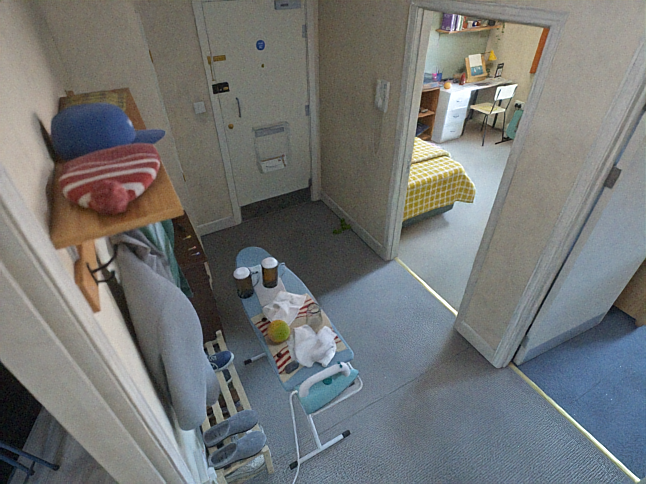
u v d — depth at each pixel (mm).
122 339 999
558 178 1719
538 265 1947
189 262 2081
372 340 2669
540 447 2078
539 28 4864
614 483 1930
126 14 1849
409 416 2227
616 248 2036
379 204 3168
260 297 1862
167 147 2300
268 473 1989
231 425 1869
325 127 3604
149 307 1096
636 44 1314
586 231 1802
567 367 2477
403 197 2990
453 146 5323
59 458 2056
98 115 898
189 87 2910
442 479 1957
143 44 1952
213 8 2705
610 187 1645
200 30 2722
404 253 3438
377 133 2875
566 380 2402
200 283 2188
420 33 2228
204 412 1365
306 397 1375
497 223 2114
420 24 2202
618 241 1990
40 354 643
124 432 861
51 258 604
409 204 3463
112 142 922
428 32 2260
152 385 1207
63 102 1302
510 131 5280
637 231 2026
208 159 3308
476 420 2203
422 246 3517
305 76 3342
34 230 569
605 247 1960
